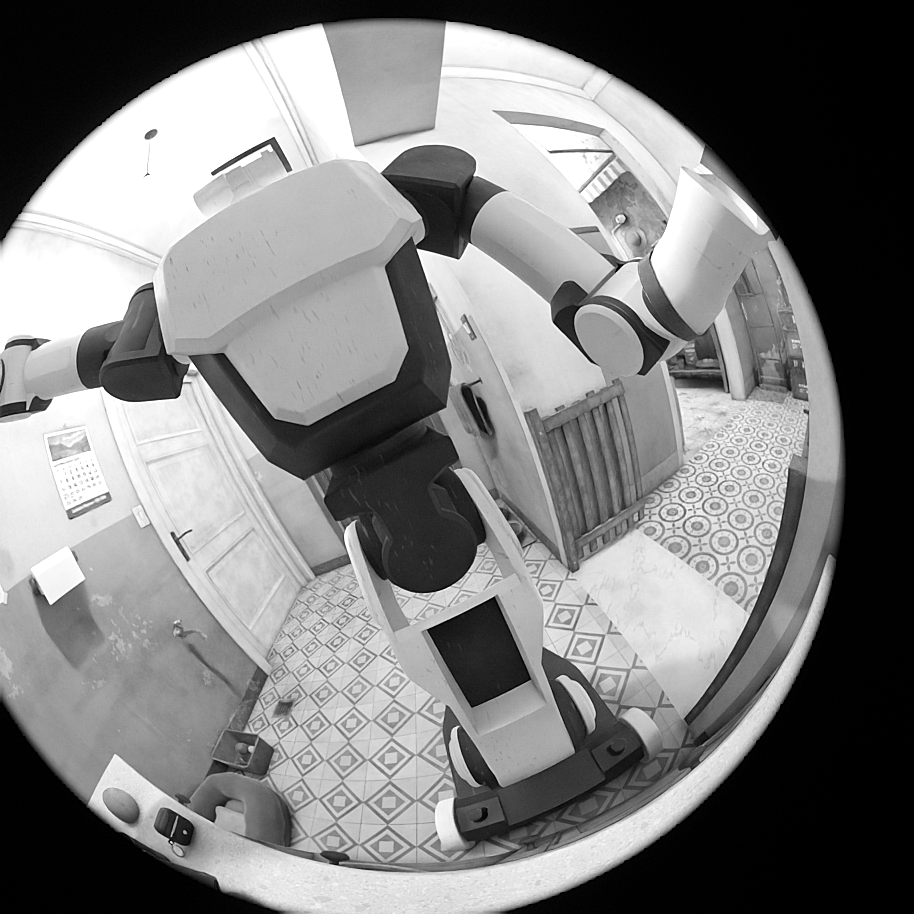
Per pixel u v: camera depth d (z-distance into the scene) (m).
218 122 0.482
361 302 0.187
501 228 0.200
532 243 0.192
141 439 1.342
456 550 0.283
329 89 0.311
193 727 0.694
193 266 0.150
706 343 1.479
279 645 1.655
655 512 1.068
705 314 0.086
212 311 0.165
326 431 0.222
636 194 1.071
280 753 0.764
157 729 0.522
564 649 0.800
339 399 0.209
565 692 0.240
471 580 1.508
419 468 0.255
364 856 0.234
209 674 1.000
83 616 0.527
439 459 0.255
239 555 1.865
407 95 0.383
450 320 1.268
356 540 0.317
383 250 0.172
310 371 0.197
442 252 0.299
